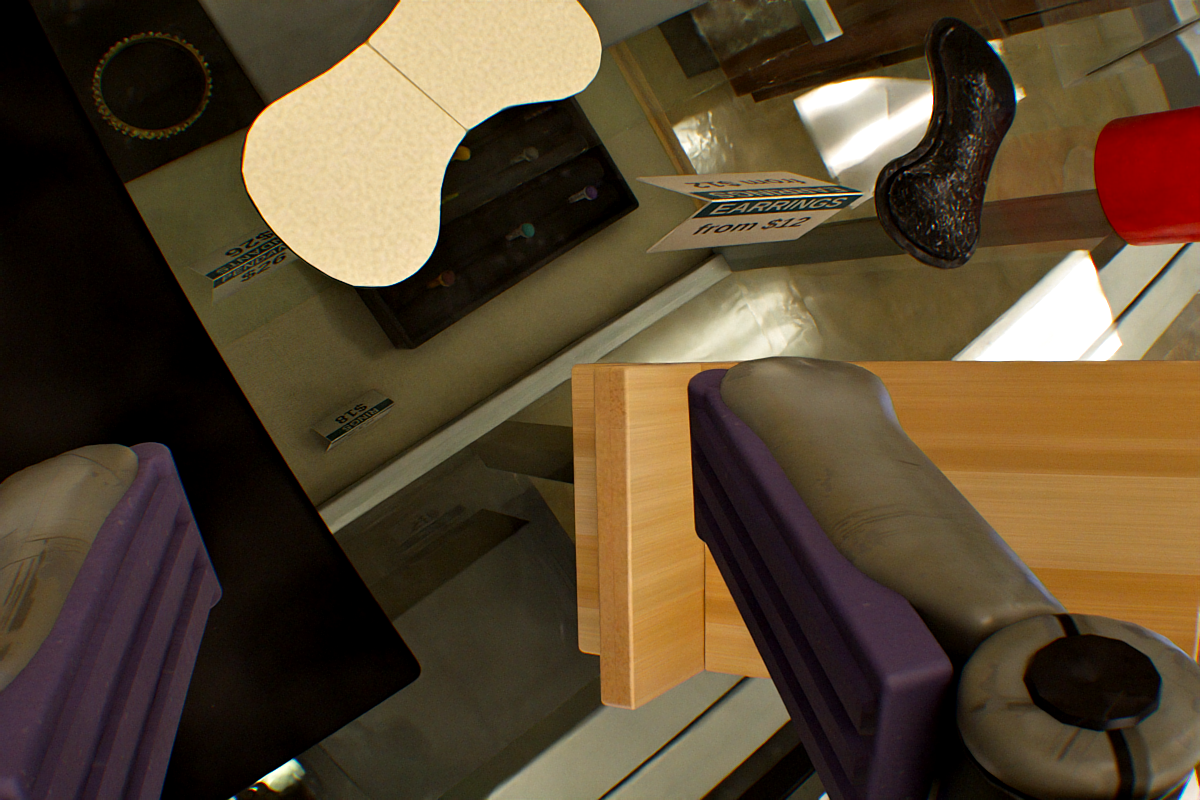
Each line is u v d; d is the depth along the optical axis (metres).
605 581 0.209
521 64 0.234
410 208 0.222
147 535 0.064
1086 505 0.188
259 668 0.207
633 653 0.207
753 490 0.064
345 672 0.216
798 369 0.072
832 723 0.051
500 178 0.716
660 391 0.215
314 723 0.213
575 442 0.249
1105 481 0.186
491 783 0.261
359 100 0.215
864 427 0.066
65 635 0.052
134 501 0.065
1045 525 0.193
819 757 0.055
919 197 0.308
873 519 0.055
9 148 0.177
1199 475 0.176
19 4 0.175
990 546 0.054
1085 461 0.188
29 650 0.050
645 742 0.281
